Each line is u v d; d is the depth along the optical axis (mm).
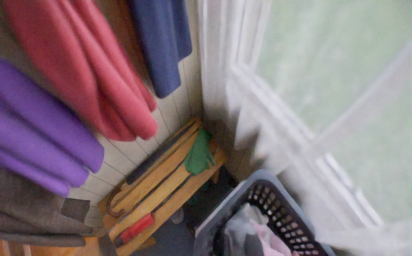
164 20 412
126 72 419
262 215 675
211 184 1358
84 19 272
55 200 506
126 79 428
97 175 739
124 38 463
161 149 948
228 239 609
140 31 392
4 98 233
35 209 422
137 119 495
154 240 1159
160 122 873
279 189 571
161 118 858
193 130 1035
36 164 318
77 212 710
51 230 467
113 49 354
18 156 276
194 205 1266
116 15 403
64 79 289
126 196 873
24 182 392
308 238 539
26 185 398
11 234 340
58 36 225
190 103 974
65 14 232
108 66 348
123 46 477
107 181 829
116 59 373
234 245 602
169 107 851
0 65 215
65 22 224
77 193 695
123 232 766
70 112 425
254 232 585
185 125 1048
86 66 300
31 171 301
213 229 583
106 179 813
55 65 262
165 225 1227
